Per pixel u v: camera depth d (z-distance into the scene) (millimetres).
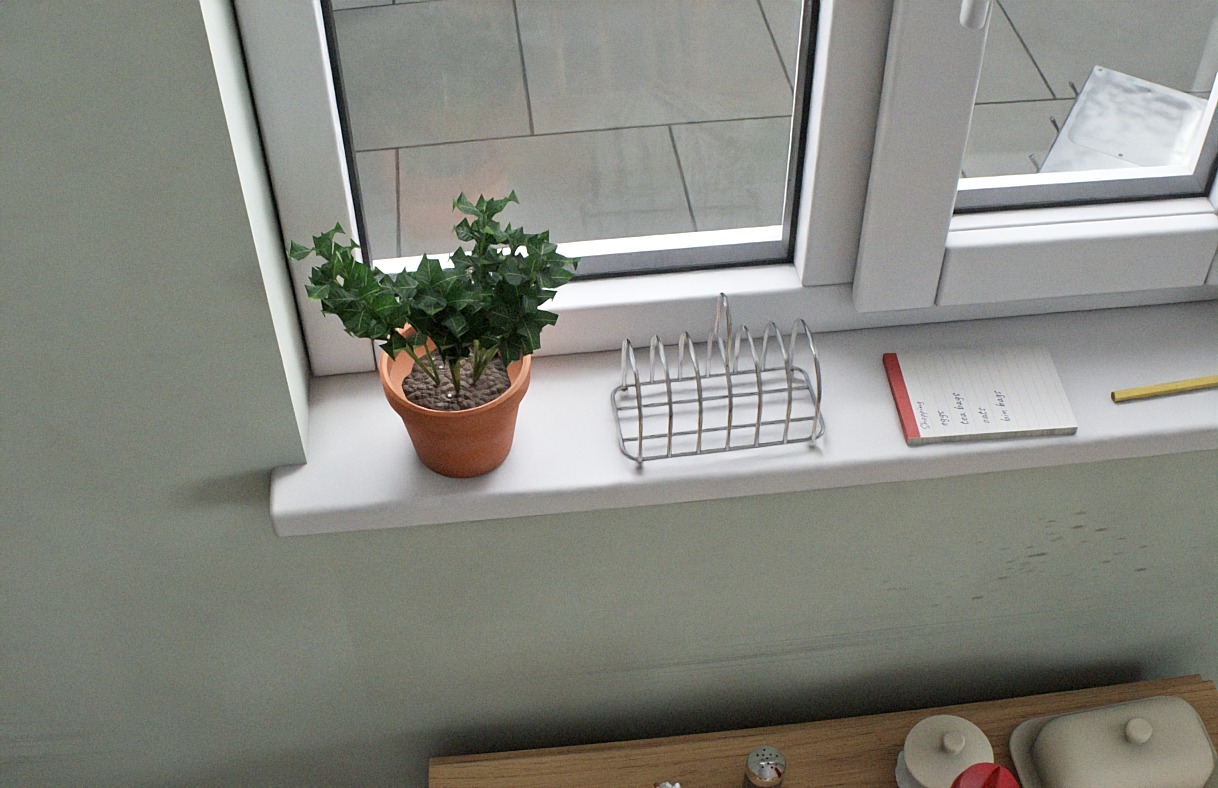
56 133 812
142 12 756
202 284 905
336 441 1051
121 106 801
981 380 1035
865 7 873
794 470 1004
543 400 1063
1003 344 1067
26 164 826
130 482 1044
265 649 1214
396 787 1409
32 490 1045
